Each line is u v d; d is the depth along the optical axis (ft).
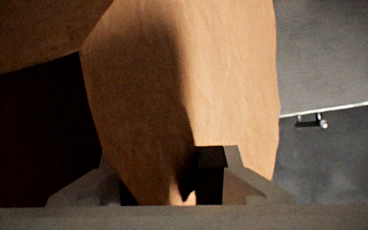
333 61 2.205
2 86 1.061
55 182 1.272
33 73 1.164
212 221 0.357
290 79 2.202
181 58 0.552
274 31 1.542
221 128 0.777
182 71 0.554
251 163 1.145
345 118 5.142
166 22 0.524
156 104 0.492
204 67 0.662
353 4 2.218
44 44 0.388
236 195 0.476
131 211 0.370
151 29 0.494
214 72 0.716
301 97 2.197
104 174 0.469
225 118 0.861
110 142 0.420
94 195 0.452
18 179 1.102
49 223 0.354
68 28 0.397
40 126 1.192
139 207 0.377
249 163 1.133
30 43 0.405
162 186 0.485
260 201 0.425
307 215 0.365
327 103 2.195
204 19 0.700
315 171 5.114
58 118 1.255
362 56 2.206
